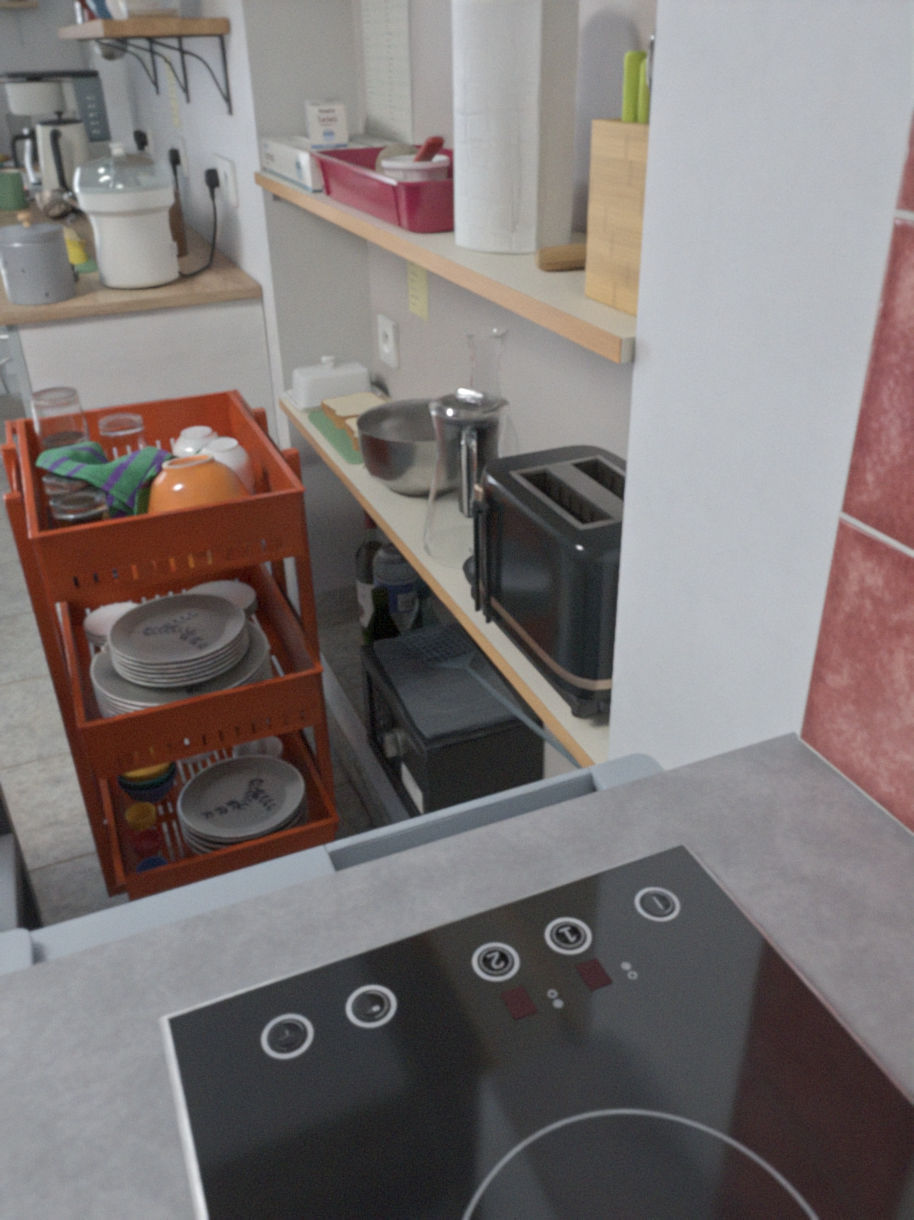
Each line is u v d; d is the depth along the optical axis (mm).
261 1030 460
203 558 1325
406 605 1870
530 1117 420
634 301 778
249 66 1619
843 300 538
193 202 2375
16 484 1400
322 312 1845
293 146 1514
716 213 620
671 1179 396
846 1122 416
